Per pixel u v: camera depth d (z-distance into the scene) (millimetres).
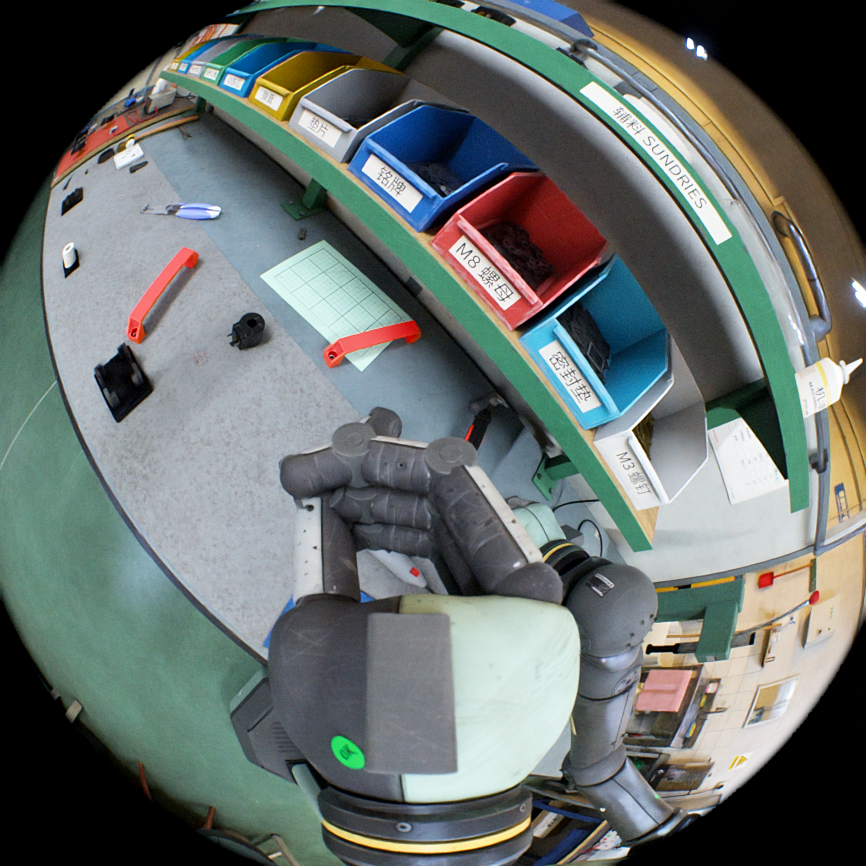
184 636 794
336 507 125
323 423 530
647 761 1074
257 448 460
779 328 161
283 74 246
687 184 148
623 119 139
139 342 376
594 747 225
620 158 315
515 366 361
